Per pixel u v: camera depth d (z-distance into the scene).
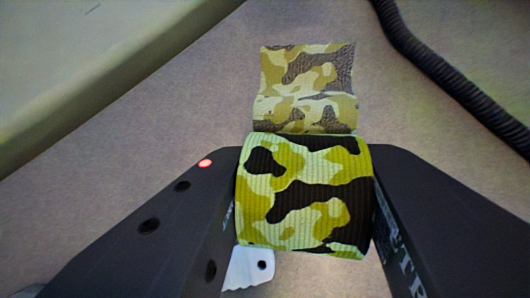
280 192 0.080
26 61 0.281
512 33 0.242
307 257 0.217
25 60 0.281
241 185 0.082
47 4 0.292
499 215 0.058
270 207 0.080
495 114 0.214
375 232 0.078
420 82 0.239
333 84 0.118
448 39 0.245
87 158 0.248
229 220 0.079
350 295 0.210
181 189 0.077
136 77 0.319
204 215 0.066
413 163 0.078
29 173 0.249
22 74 0.278
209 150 0.241
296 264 0.216
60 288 0.053
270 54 0.120
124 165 0.244
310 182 0.079
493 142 0.225
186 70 0.259
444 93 0.236
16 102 0.272
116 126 0.252
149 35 0.286
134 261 0.056
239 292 0.216
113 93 0.316
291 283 0.214
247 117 0.245
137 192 0.238
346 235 0.078
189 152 0.242
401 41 0.234
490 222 0.056
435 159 0.225
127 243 0.061
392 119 0.234
